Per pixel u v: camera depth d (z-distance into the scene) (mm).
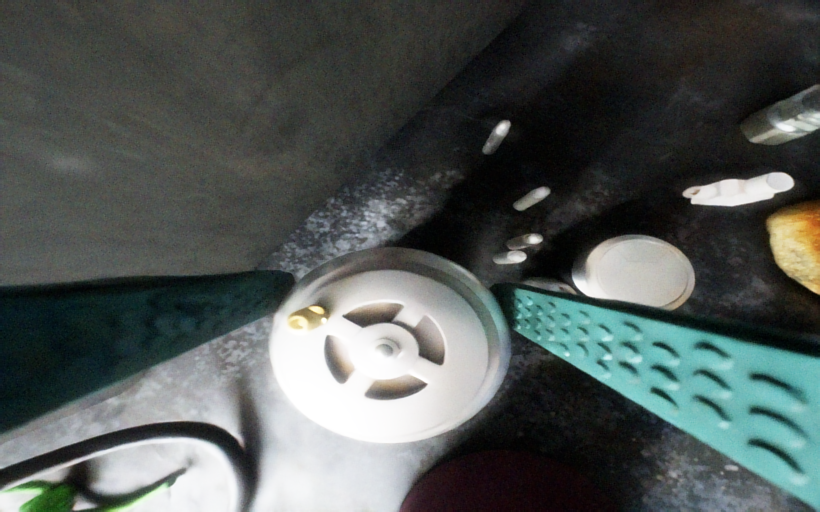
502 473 138
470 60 197
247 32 73
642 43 197
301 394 55
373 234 183
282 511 157
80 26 51
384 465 159
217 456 151
